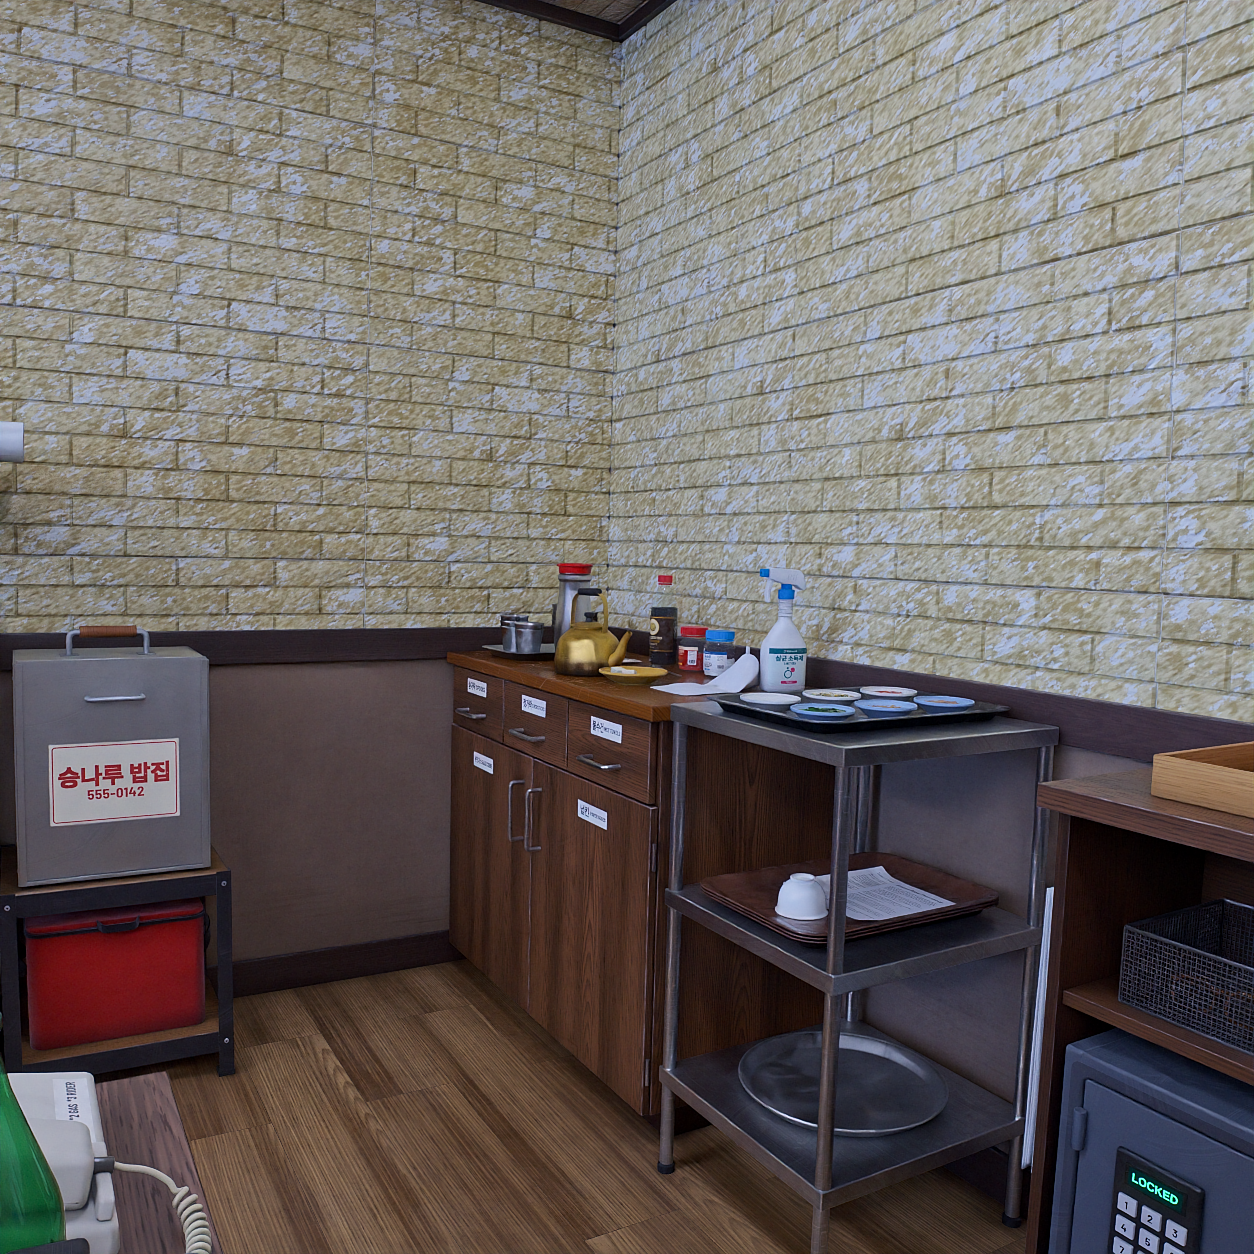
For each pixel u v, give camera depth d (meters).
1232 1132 1.135
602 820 2.089
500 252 2.811
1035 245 1.765
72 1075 0.671
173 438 2.448
